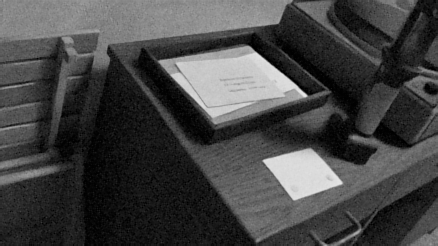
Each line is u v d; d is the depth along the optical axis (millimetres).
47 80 821
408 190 838
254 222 540
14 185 945
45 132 886
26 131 859
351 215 683
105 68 891
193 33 964
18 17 733
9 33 741
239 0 981
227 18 993
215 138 638
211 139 635
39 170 819
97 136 904
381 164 683
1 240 1009
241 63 828
